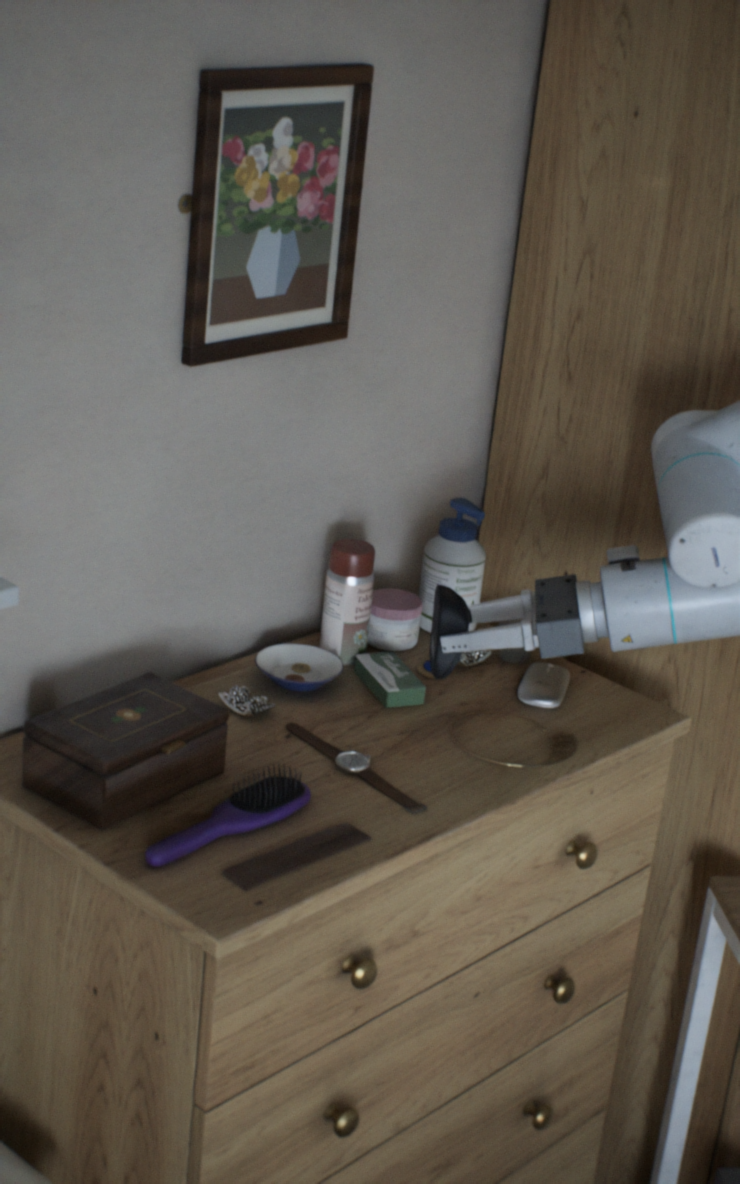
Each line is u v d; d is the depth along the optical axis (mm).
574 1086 2492
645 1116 2700
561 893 2290
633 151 2364
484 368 2592
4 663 2121
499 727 2280
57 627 2163
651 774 2358
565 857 2268
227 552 2333
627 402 2453
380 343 2413
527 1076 2385
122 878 1889
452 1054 2226
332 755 2159
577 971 2389
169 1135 1949
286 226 2208
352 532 2500
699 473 2068
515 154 2486
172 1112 1936
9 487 2041
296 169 2189
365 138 2240
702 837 2522
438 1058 2205
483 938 2189
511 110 2450
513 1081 2361
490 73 2395
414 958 2093
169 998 1897
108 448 2128
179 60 2016
